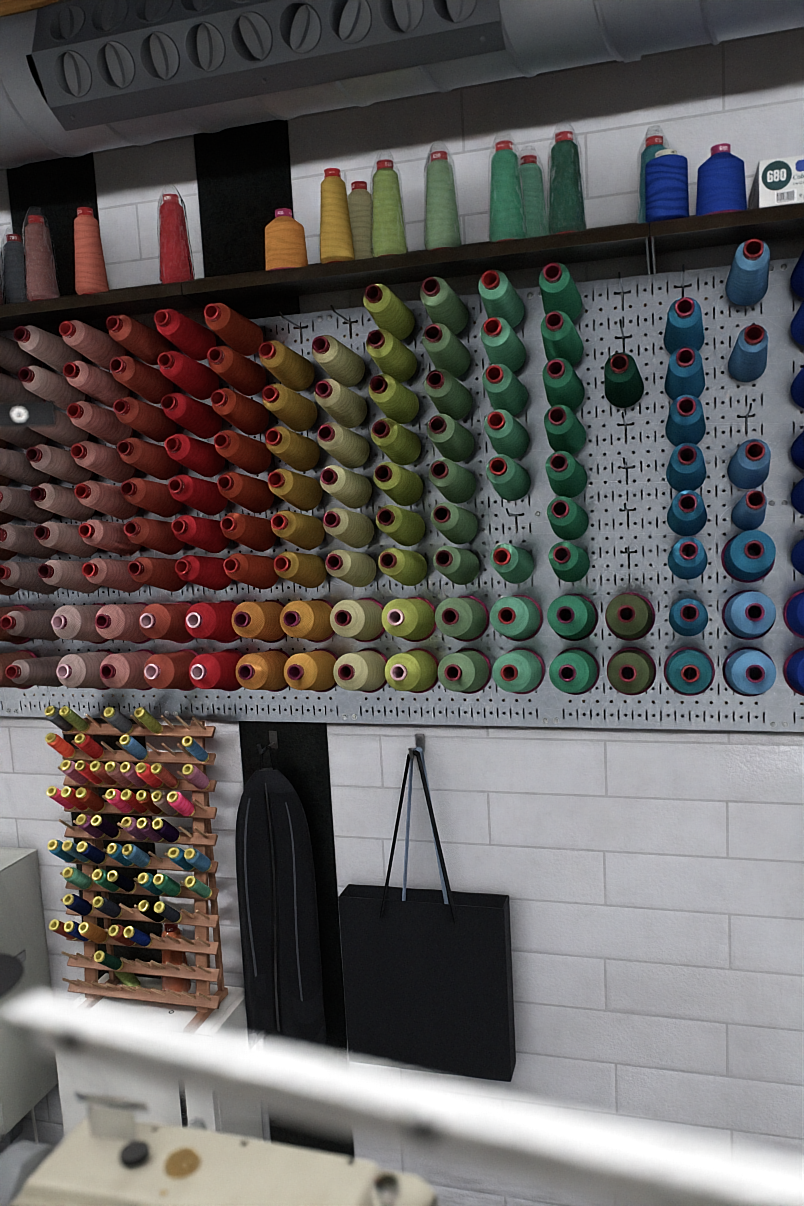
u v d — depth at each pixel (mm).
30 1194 715
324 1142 2060
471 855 1877
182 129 1575
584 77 1627
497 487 1622
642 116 1610
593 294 1671
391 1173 723
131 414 1757
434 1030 1870
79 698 2060
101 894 2072
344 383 1740
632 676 1717
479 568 1773
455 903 1885
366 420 1795
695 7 1290
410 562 1683
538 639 1759
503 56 1385
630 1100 1852
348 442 1680
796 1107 1763
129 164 1882
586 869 1815
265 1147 736
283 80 1451
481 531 1762
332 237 1609
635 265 1645
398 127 1727
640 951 1806
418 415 1766
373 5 1354
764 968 1745
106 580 1837
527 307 1685
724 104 1574
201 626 1801
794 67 1537
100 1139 756
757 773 1702
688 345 1540
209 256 1861
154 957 2120
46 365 1972
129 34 1450
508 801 1839
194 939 2087
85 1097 759
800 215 1384
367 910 1875
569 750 1793
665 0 1286
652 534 1677
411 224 1744
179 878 2076
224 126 1574
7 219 1975
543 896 1846
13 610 2014
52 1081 2208
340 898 1891
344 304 1799
